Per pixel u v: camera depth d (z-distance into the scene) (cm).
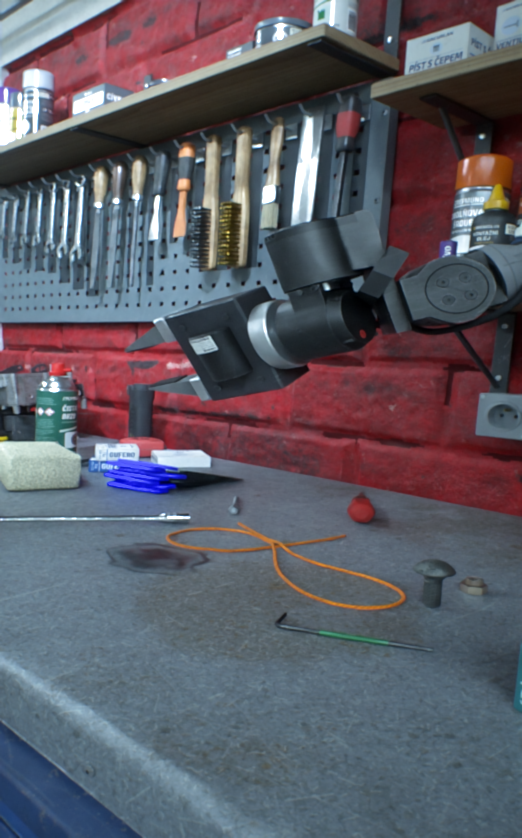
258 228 122.1
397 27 103.0
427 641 49.9
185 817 31.8
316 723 38.1
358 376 112.1
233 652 46.7
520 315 93.5
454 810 31.1
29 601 54.7
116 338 158.1
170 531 77.1
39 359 181.7
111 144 145.0
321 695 41.2
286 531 78.9
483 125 94.7
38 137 143.1
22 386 137.8
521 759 35.3
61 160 158.8
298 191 110.5
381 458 109.7
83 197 153.4
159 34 142.0
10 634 48.3
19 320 182.6
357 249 50.7
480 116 91.6
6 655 45.1
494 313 52.9
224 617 52.8
